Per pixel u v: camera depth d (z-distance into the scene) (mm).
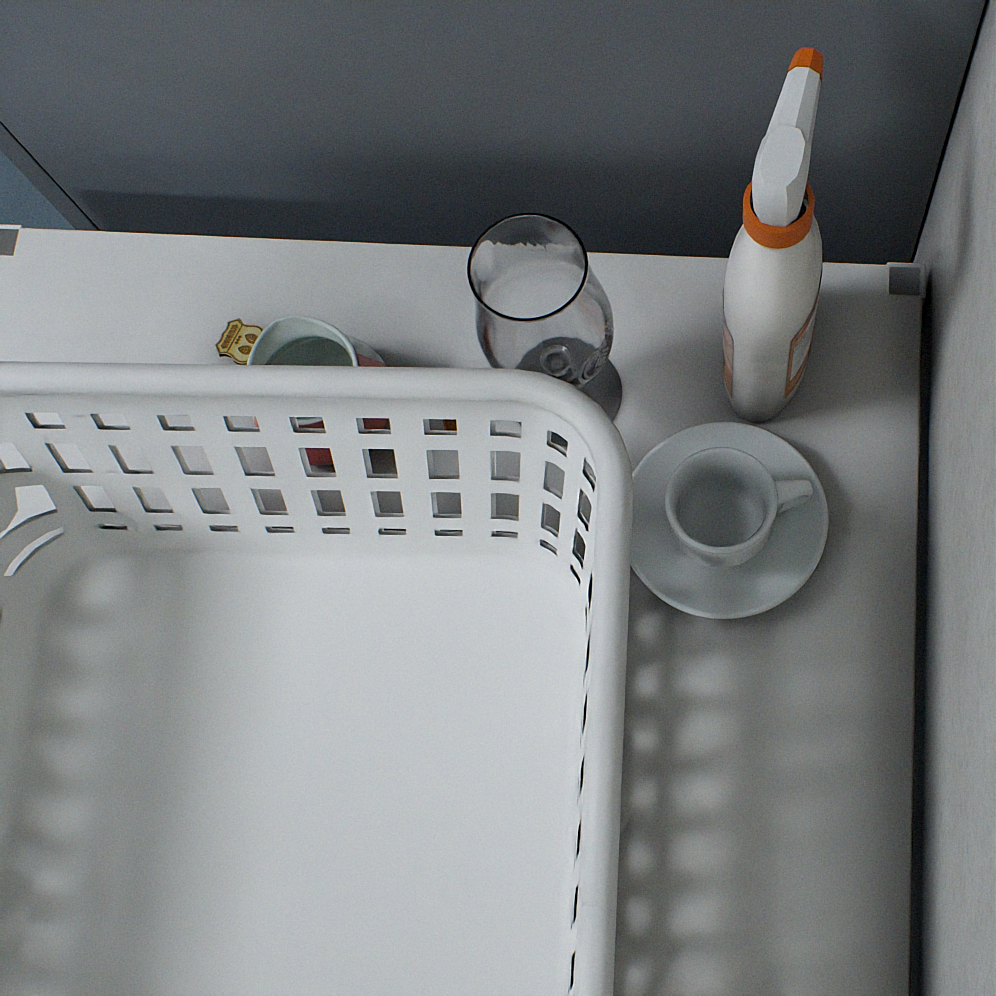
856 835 749
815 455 810
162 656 784
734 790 757
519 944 735
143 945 741
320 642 784
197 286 852
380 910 742
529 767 761
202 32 742
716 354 829
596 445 602
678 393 823
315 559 797
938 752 714
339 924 741
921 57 723
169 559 800
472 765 762
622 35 721
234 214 942
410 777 761
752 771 760
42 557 779
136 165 885
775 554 784
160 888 749
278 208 930
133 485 721
